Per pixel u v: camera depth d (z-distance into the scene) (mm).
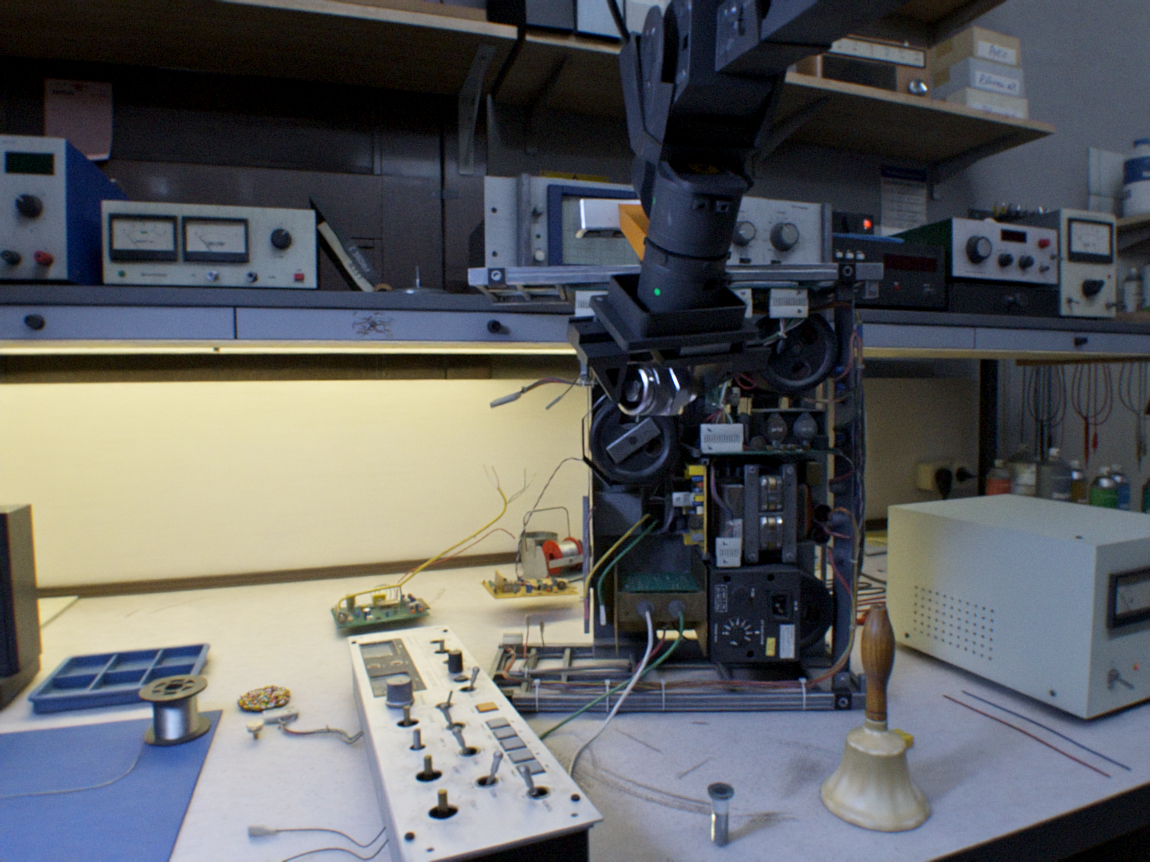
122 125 1161
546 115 1411
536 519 1359
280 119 1244
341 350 914
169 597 1113
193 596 1120
